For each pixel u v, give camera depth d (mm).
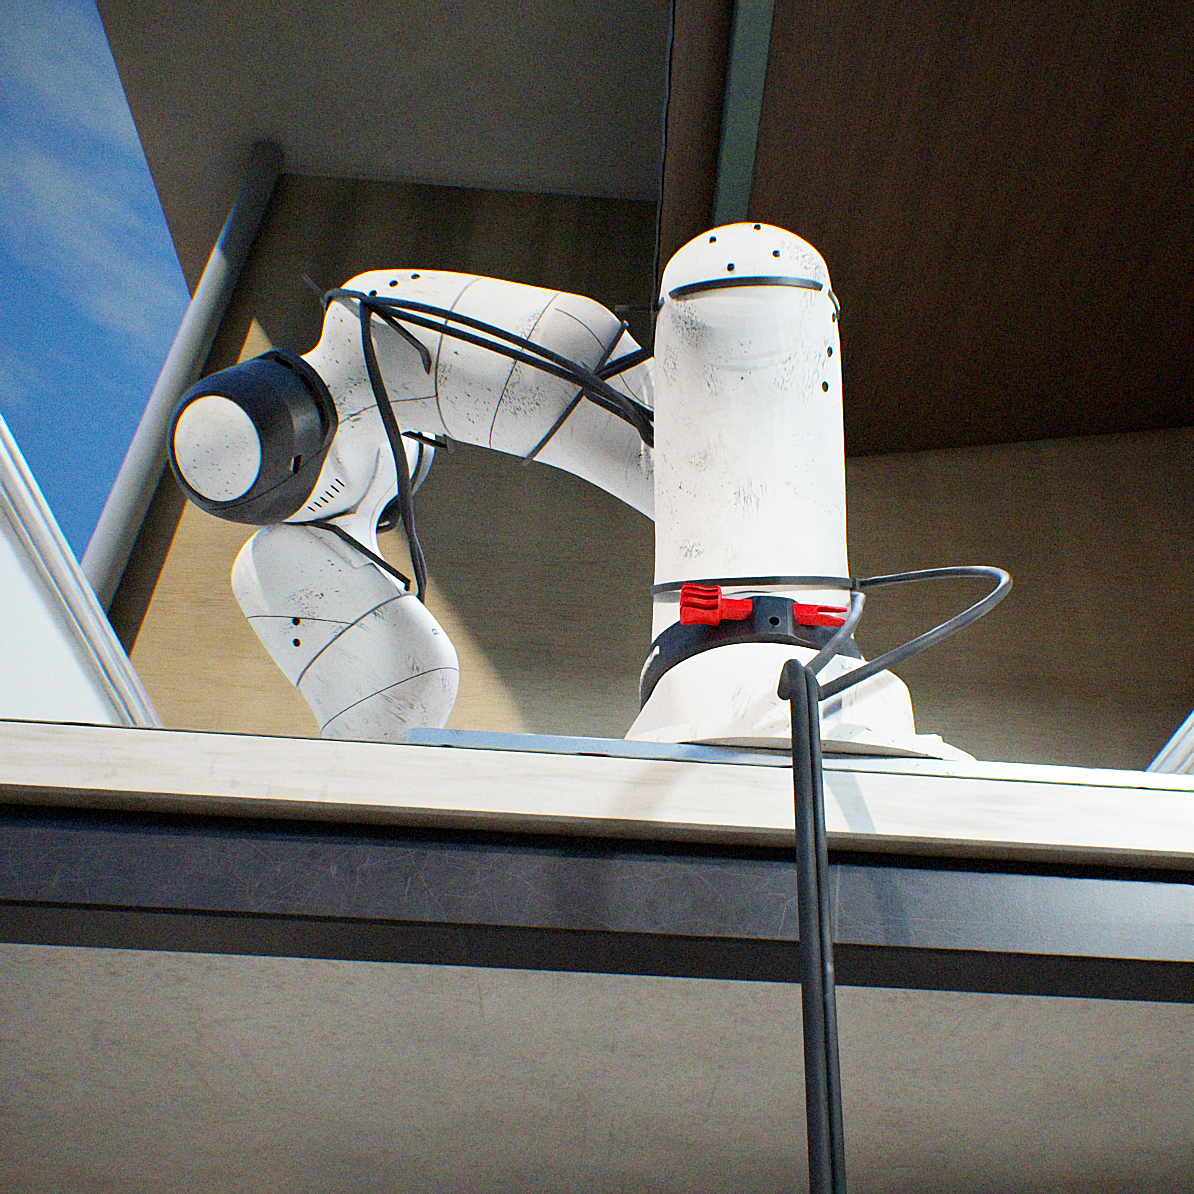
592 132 3197
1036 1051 579
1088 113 2135
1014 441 2830
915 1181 814
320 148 3255
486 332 677
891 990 515
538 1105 680
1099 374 2697
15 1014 570
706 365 642
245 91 3127
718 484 634
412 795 394
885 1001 527
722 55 1918
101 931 389
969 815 406
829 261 2294
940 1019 544
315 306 2955
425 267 3075
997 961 391
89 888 377
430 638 844
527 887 389
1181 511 2735
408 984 524
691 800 401
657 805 399
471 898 385
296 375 761
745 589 593
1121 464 2814
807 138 2069
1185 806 415
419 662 830
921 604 2518
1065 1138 711
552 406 732
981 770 431
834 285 2344
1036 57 2026
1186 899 405
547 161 3270
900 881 400
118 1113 717
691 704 467
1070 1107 657
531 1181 843
